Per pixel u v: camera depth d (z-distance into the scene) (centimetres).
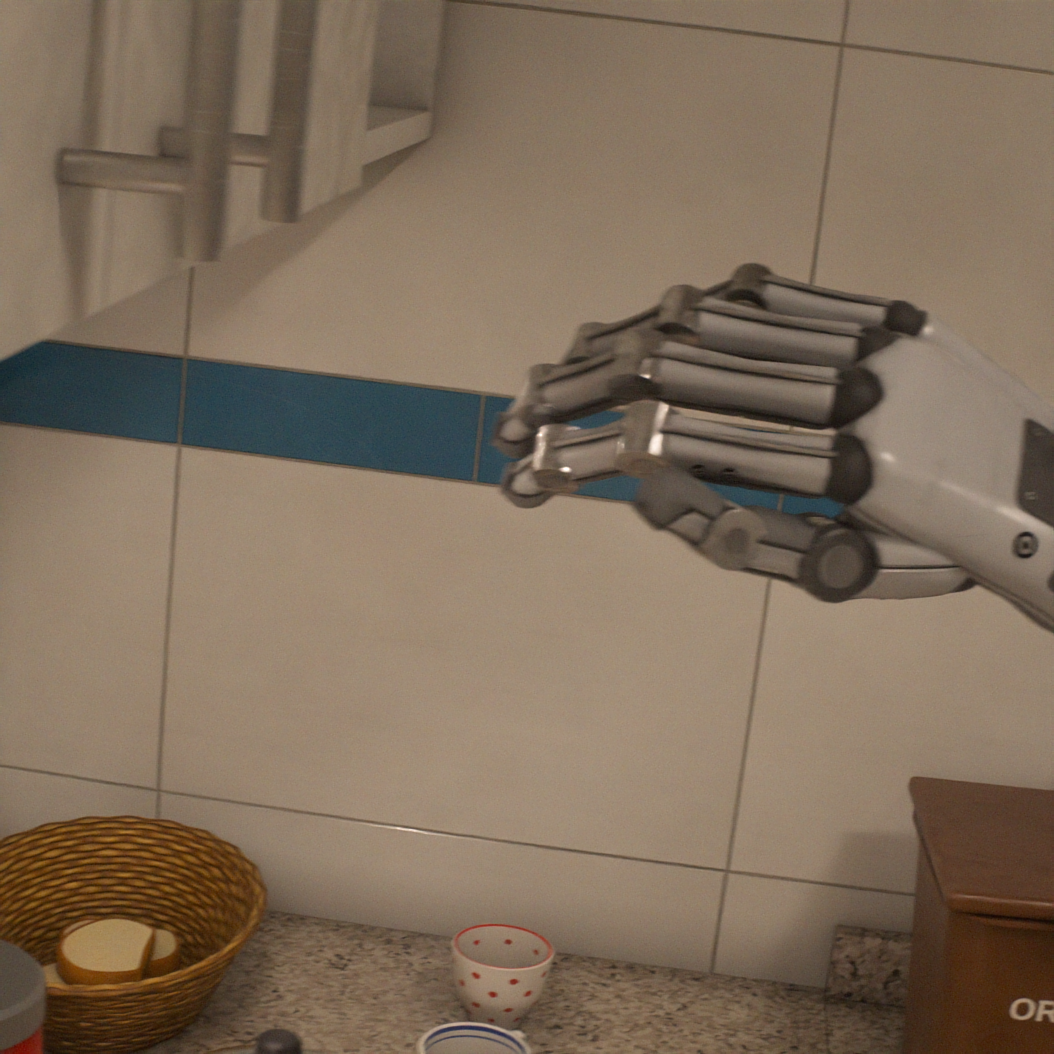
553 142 130.2
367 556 137.9
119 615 140.6
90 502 138.9
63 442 138.1
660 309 63.2
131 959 127.6
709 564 135.9
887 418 60.1
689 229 130.8
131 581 140.0
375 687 140.1
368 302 133.8
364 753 141.3
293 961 137.7
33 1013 100.5
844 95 127.8
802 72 127.7
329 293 133.9
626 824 140.8
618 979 140.4
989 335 130.5
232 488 137.7
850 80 127.6
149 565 139.6
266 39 72.4
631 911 142.3
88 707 142.5
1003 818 125.3
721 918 141.9
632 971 141.8
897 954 139.4
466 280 132.9
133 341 135.9
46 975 127.1
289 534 138.1
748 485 60.3
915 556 60.8
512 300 132.9
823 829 139.6
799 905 141.1
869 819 139.1
